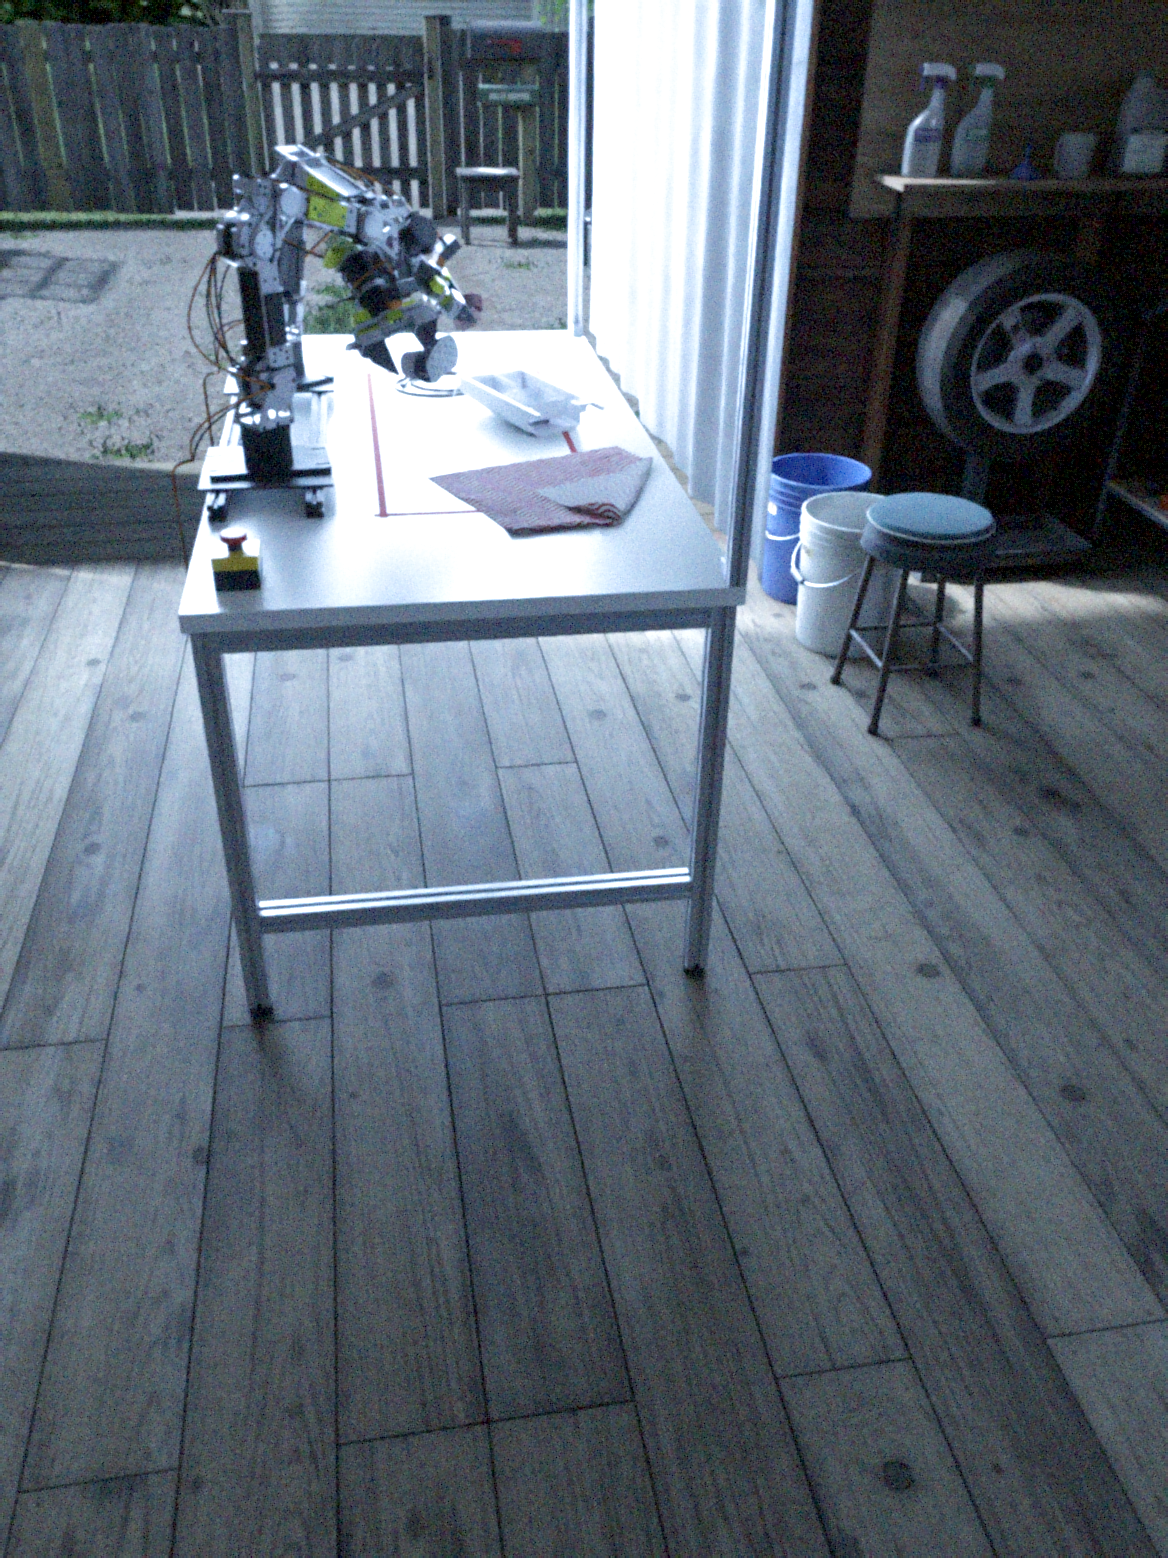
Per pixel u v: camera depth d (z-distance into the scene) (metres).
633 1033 2.288
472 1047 2.251
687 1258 1.890
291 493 2.327
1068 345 3.945
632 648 3.589
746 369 1.830
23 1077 2.174
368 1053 2.236
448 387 2.931
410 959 2.449
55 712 3.231
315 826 2.822
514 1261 1.880
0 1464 1.614
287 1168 2.018
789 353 4.067
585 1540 1.548
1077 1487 1.612
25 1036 2.257
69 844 2.749
